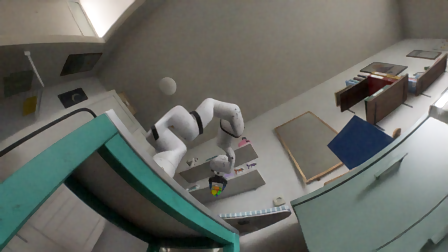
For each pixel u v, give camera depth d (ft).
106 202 0.906
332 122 3.556
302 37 4.900
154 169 0.623
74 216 1.753
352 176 1.093
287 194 2.703
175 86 5.997
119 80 5.999
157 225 0.994
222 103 2.076
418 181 0.509
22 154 1.210
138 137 5.088
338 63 5.222
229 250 0.825
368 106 2.266
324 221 0.944
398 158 0.744
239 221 1.654
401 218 0.457
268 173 3.545
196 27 4.961
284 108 5.906
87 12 4.159
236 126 2.091
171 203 0.609
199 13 4.681
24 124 2.003
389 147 0.956
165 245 1.070
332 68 5.374
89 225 1.948
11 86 1.219
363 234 0.611
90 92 5.203
